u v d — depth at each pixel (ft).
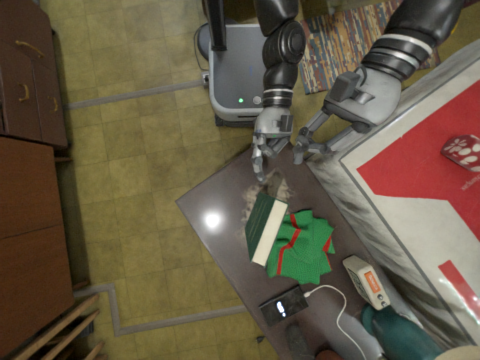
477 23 3.748
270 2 0.711
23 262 2.452
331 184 1.563
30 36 3.112
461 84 1.301
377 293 1.377
